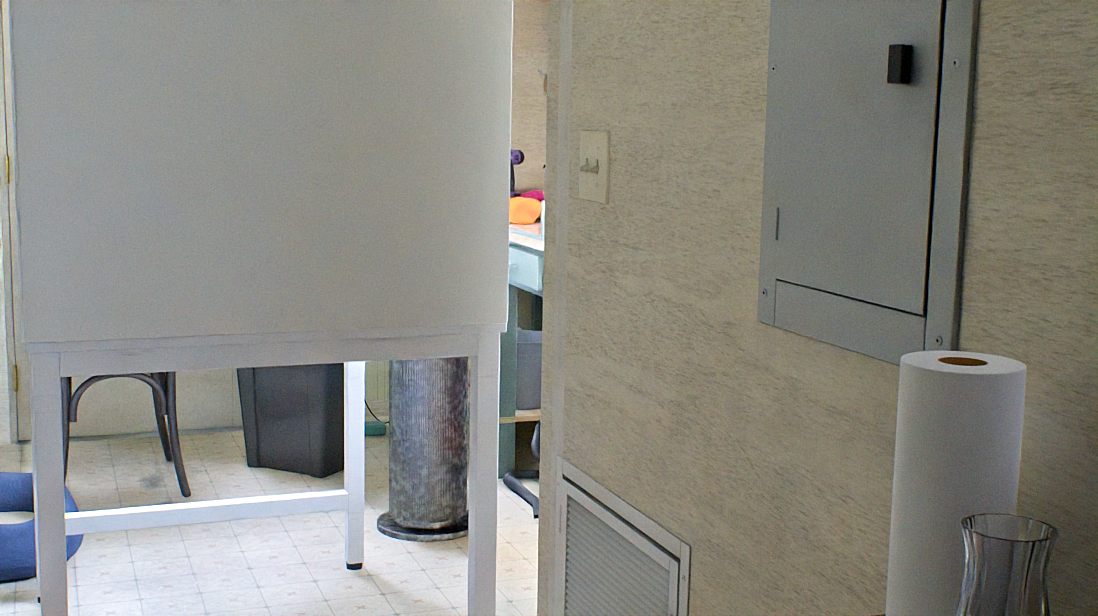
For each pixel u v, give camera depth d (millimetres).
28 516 4056
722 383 1860
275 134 2426
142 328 2389
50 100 2281
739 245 1802
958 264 1363
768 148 1706
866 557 1545
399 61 2489
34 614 3428
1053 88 1236
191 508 3603
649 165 2059
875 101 1480
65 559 2414
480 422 2668
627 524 2178
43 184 2296
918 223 1414
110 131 2323
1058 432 1244
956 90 1353
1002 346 1313
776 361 1721
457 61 2529
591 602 2341
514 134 5601
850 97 1525
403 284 2553
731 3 1801
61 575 2415
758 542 1780
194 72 2359
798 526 1683
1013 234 1293
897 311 1460
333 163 2471
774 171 1694
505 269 2624
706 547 1922
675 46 1962
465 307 2605
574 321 2372
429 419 4054
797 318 1654
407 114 2509
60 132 2294
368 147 2491
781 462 1717
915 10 1407
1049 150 1243
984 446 1184
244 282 2443
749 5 1755
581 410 2355
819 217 1594
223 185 2405
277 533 4103
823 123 1579
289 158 2441
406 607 3527
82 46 2287
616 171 2178
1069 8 1213
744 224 1787
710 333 1889
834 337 1578
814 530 1648
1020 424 1205
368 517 4278
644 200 2081
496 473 2696
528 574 3792
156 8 2321
